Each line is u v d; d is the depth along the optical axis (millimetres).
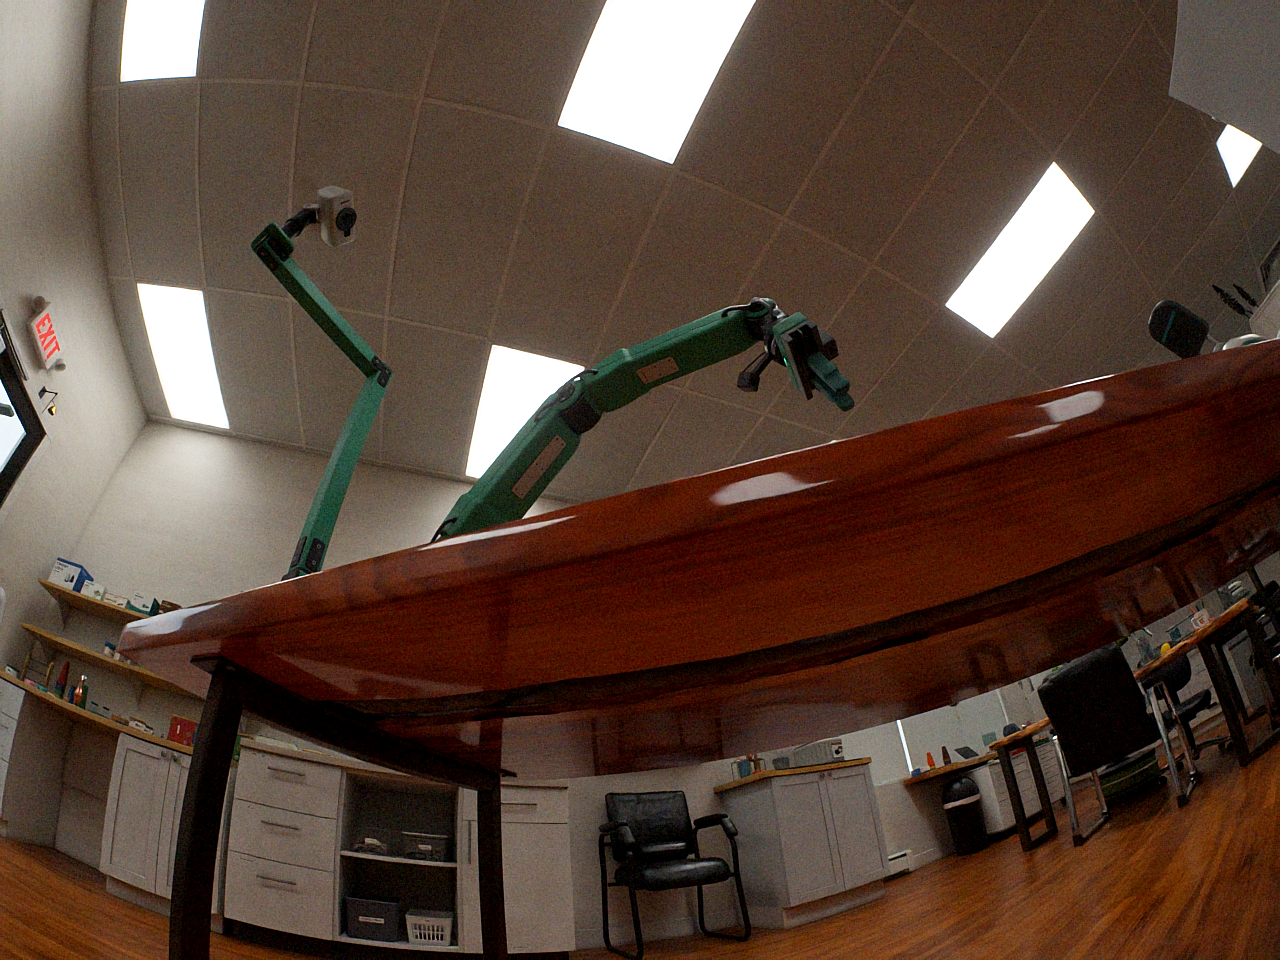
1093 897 895
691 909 2344
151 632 397
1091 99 1530
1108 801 2103
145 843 1086
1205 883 511
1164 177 1769
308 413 2909
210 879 285
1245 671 2109
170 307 2060
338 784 1671
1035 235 2269
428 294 2422
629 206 2190
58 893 552
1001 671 691
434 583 315
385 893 1814
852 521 288
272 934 1182
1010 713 4448
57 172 982
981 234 2308
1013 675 743
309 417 2936
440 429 3182
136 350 2195
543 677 446
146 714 1714
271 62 1284
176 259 1861
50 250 1170
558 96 1734
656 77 1700
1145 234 2131
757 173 2088
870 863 2329
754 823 2506
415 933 1602
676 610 356
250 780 1492
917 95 1726
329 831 1533
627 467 3649
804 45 1584
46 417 1485
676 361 783
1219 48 92
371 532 3044
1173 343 840
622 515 305
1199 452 270
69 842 1023
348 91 1517
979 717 4322
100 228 1506
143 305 1981
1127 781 2023
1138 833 1255
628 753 762
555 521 317
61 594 1596
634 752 759
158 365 2329
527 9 1402
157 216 1629
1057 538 344
